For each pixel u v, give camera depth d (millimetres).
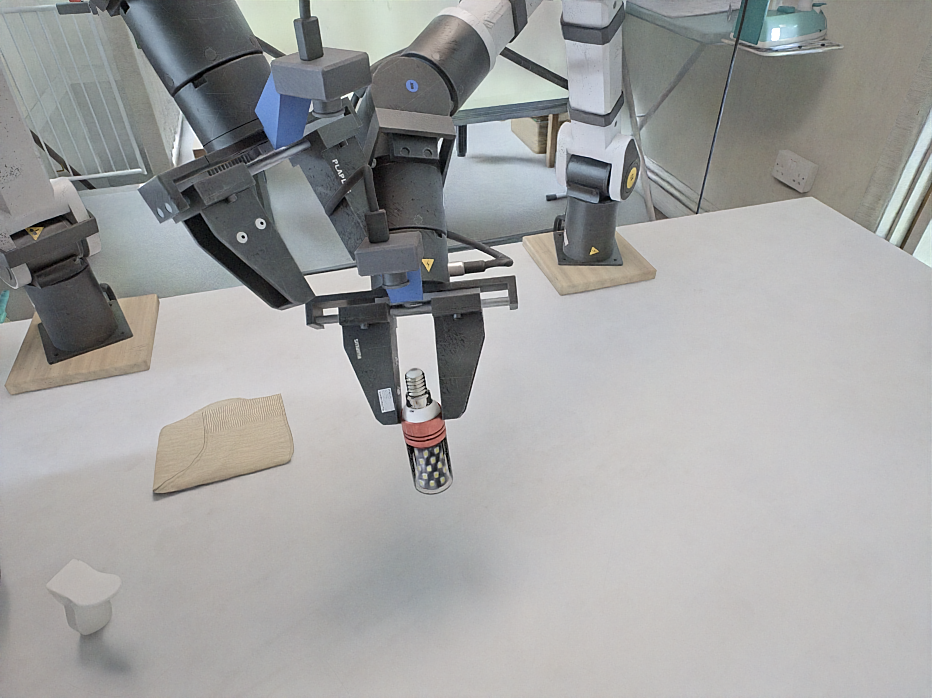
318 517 550
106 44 4535
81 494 571
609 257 859
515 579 502
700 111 2385
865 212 1758
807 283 842
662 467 593
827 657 453
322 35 1497
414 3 1527
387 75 418
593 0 550
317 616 479
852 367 705
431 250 424
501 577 504
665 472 588
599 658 453
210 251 347
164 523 546
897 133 1621
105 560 517
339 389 680
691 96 2420
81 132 4659
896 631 468
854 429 630
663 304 805
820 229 961
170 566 513
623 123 2932
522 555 519
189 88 330
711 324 770
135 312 769
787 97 1970
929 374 696
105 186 4995
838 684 438
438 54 445
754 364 710
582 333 757
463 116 1776
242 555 520
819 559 515
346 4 1479
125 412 654
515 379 692
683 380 689
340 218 409
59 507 559
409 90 423
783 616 477
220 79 328
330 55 309
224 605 486
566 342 744
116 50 2580
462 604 486
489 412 652
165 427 628
